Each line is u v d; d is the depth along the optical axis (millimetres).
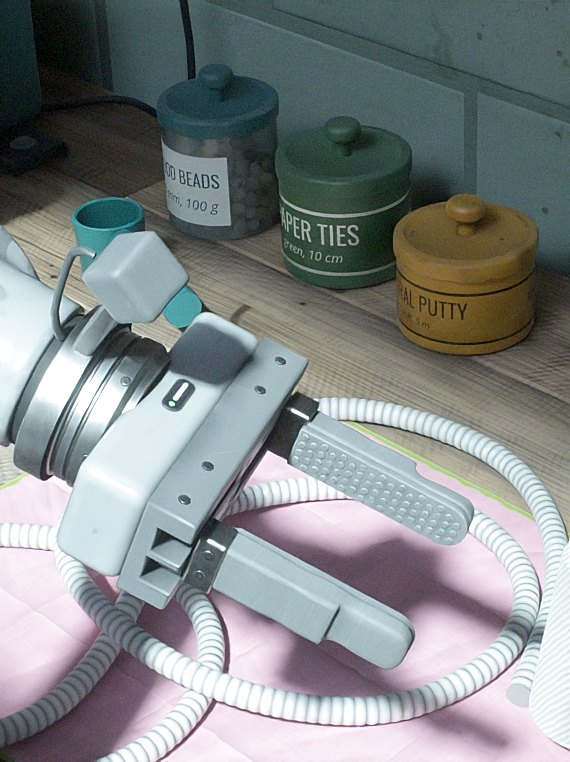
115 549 704
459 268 1176
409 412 1136
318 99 1437
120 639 951
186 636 992
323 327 1250
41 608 1015
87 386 717
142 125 1526
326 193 1250
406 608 1003
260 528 1067
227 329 764
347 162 1270
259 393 744
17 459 731
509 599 1005
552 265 1328
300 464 767
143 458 699
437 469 1107
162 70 1561
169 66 1552
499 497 1081
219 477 705
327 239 1269
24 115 1501
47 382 713
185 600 999
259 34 1456
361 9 1363
